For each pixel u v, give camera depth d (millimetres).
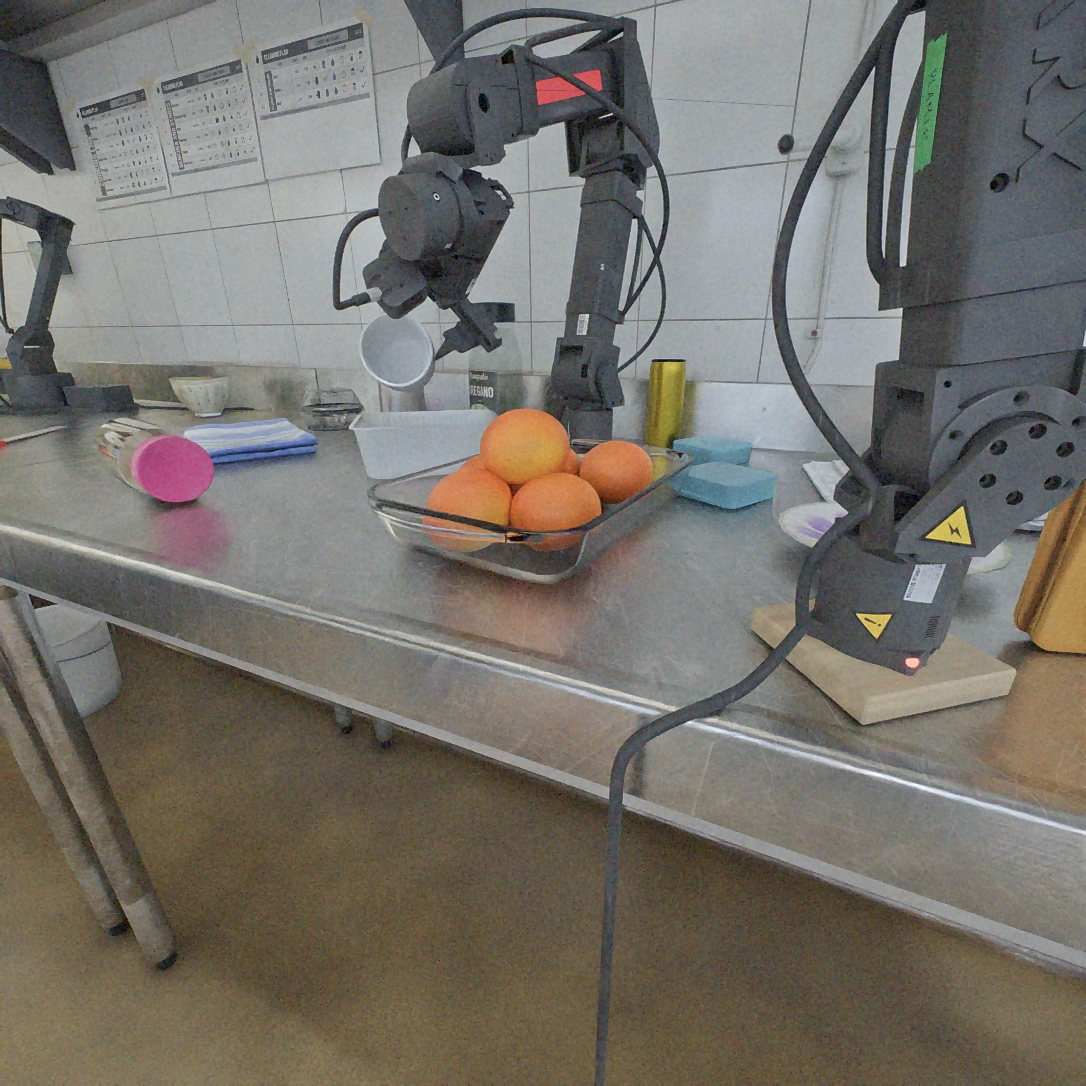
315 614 326
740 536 465
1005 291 194
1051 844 190
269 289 1159
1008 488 209
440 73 424
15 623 667
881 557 240
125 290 1354
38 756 827
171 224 1211
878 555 239
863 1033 852
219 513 527
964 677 247
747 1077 802
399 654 303
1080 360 201
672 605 347
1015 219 188
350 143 959
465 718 298
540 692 267
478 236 473
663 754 249
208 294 1240
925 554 224
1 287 1126
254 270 1158
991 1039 845
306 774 1356
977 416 209
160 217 1217
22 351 1182
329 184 1010
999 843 198
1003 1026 861
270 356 1227
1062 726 240
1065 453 204
